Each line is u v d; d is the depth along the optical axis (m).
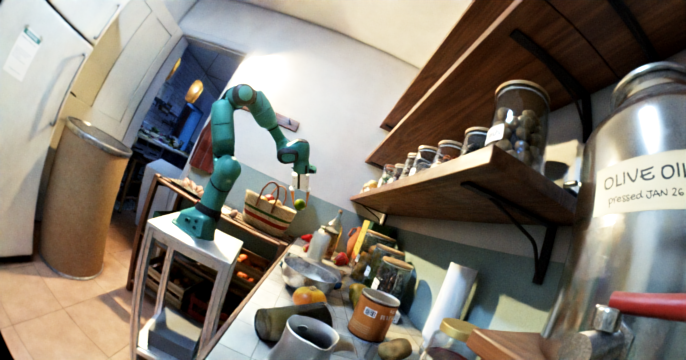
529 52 0.392
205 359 0.210
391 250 0.935
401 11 1.529
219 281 0.753
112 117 1.217
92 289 0.644
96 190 0.760
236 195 1.601
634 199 0.098
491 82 0.532
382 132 1.913
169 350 0.634
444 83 0.618
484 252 0.583
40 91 0.308
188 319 0.881
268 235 1.333
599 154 0.148
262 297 0.505
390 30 1.760
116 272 0.968
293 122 1.756
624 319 0.070
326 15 1.808
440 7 1.367
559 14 0.279
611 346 0.057
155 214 1.121
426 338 0.487
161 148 2.760
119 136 1.354
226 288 1.032
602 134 0.147
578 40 0.298
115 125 1.270
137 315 0.561
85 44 0.506
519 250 0.467
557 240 0.376
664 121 0.082
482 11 0.620
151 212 1.873
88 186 0.703
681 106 0.068
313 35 1.932
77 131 0.613
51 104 0.406
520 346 0.149
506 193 0.340
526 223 0.463
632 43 0.221
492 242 0.572
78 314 0.415
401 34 1.761
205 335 0.689
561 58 0.358
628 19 0.182
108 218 0.902
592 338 0.059
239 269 1.209
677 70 0.089
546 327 0.146
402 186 0.589
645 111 0.099
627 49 0.238
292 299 0.578
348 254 1.600
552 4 0.270
